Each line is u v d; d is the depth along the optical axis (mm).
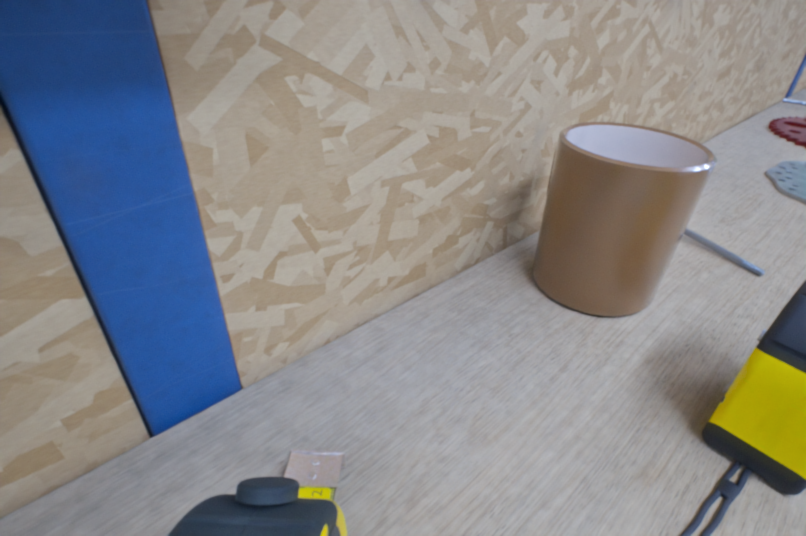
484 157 287
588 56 322
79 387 170
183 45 146
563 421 215
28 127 125
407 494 180
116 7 127
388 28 197
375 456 193
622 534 173
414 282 293
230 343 207
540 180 352
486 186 303
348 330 267
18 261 140
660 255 257
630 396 230
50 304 151
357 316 267
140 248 160
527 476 190
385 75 206
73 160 135
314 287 232
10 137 126
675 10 390
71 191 138
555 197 266
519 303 288
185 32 144
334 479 172
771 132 678
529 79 285
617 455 201
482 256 340
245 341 216
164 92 144
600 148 295
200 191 170
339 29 181
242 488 113
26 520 162
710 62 512
